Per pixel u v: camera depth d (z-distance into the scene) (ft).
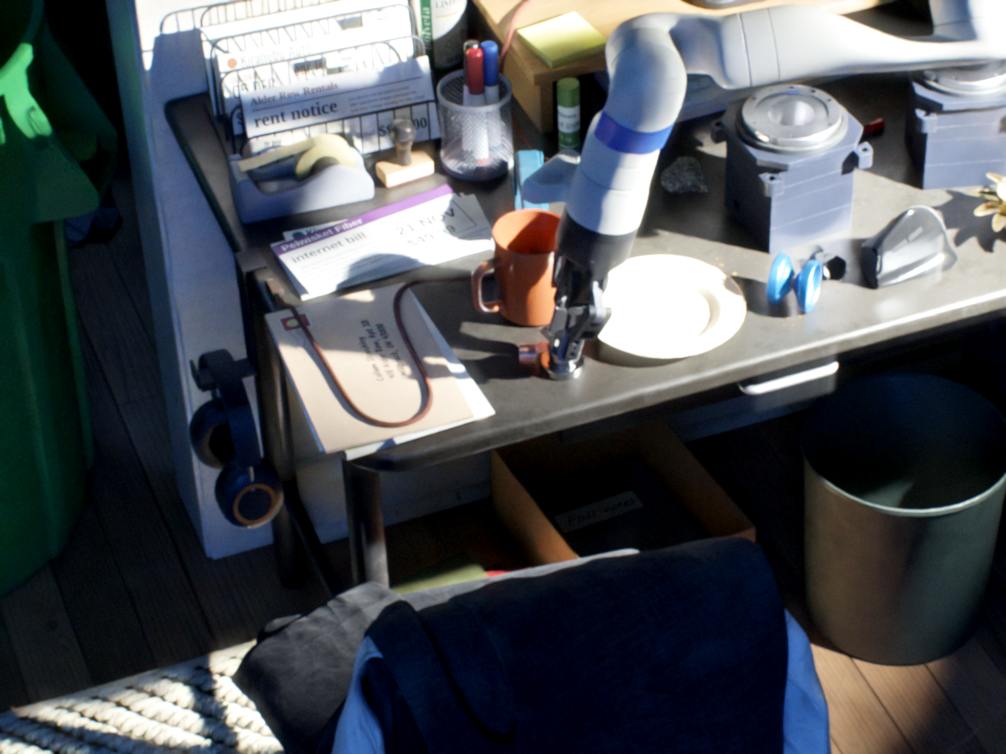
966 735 10.633
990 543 10.704
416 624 7.384
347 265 9.137
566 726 7.489
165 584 11.461
